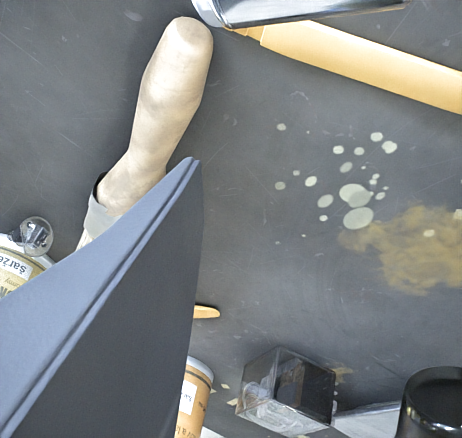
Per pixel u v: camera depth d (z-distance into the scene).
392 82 0.209
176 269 0.082
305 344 0.403
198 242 0.095
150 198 0.080
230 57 0.223
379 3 0.053
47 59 0.247
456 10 0.186
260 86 0.230
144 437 0.074
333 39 0.201
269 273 0.340
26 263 0.377
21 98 0.271
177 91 0.212
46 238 0.337
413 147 0.236
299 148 0.253
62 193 0.326
